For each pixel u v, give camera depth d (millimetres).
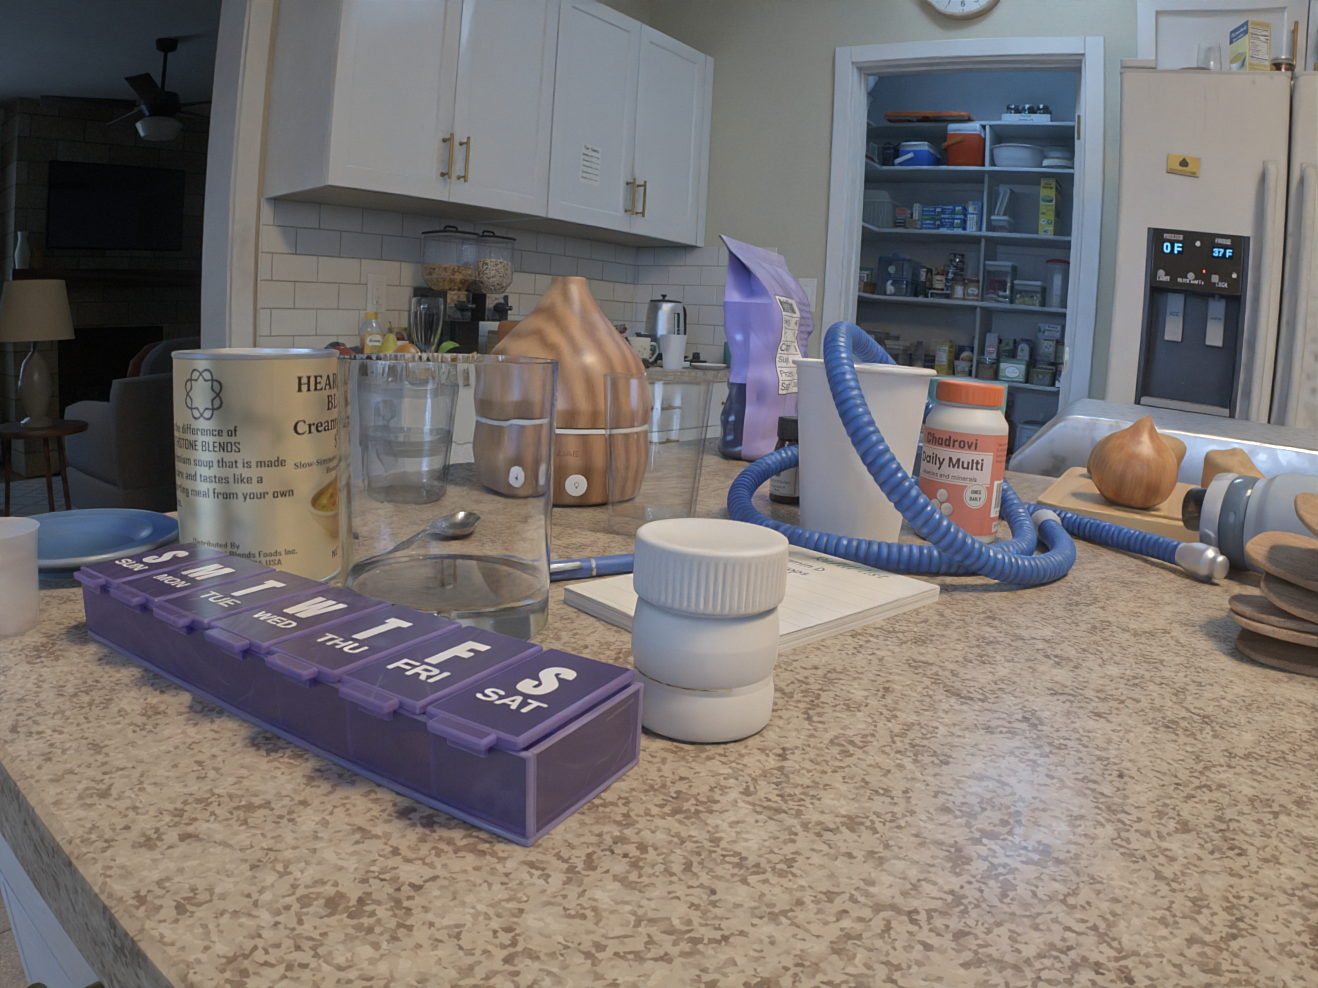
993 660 351
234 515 372
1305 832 208
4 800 216
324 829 207
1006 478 876
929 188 4702
